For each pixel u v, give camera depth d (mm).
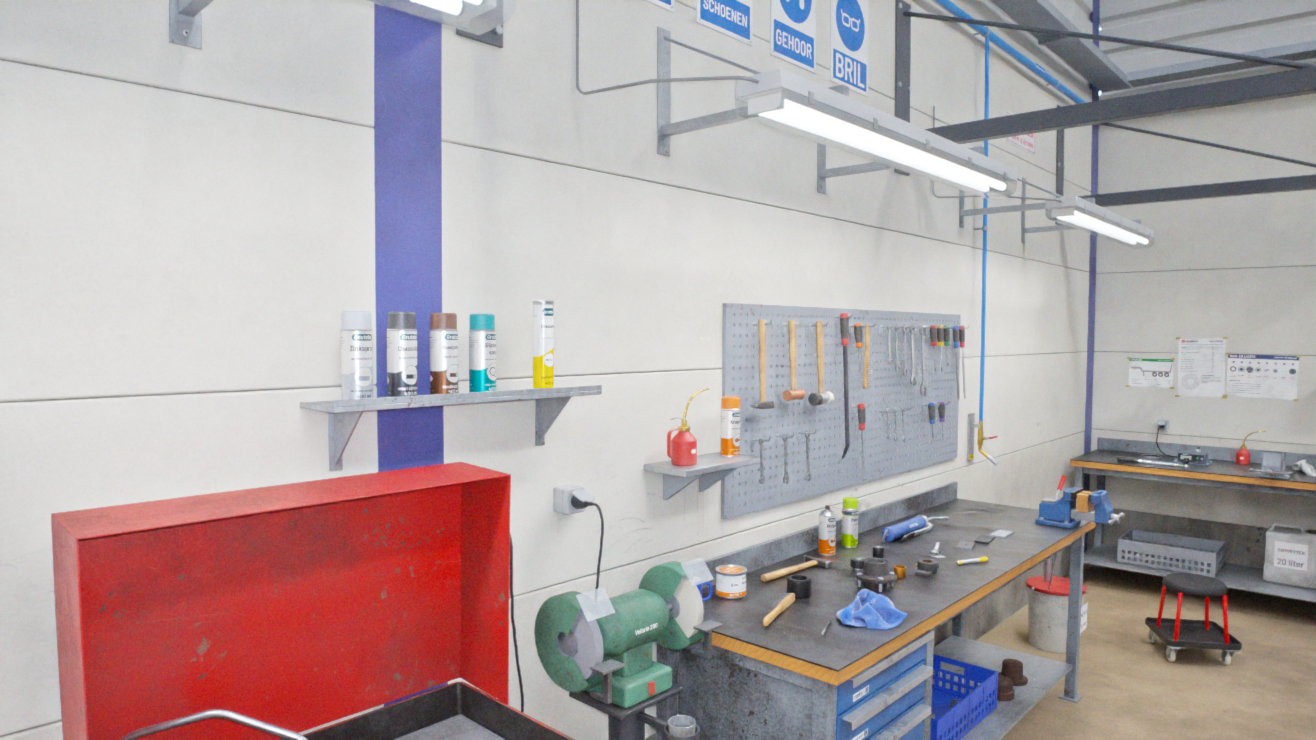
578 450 2382
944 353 4162
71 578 1287
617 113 2444
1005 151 4743
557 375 2316
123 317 1520
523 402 2229
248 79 1668
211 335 1638
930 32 3961
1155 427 5944
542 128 2239
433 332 1912
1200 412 5740
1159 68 5630
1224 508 5655
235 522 1616
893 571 2996
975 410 4530
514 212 2182
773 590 2775
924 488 4088
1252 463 5477
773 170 3037
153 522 1357
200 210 1613
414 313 1856
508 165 2161
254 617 1656
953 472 4342
